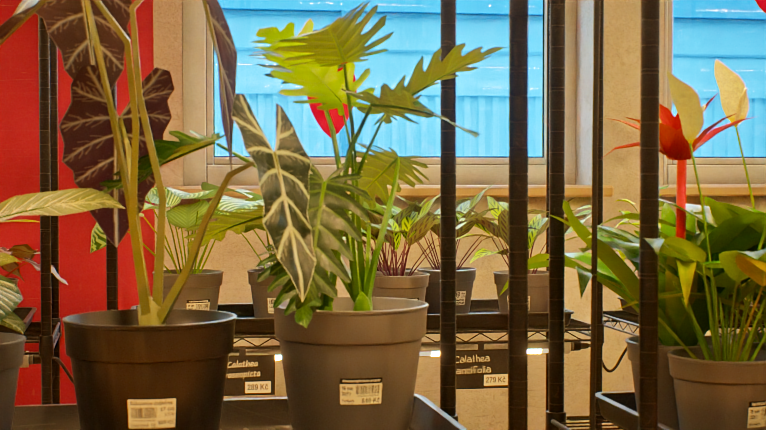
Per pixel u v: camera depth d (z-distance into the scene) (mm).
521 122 1365
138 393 1342
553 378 1699
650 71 1387
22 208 1491
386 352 1487
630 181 3822
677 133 1595
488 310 2958
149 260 3202
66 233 3167
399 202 3709
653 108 1388
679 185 1632
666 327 1508
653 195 1391
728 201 3874
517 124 1365
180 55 3595
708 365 1462
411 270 2703
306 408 1504
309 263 1347
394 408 1506
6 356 1447
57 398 2809
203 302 2595
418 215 2856
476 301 2958
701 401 1475
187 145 1476
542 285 2707
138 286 1395
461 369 2640
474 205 2822
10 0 3129
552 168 1693
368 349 1478
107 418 1353
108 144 1537
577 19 3920
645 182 1392
